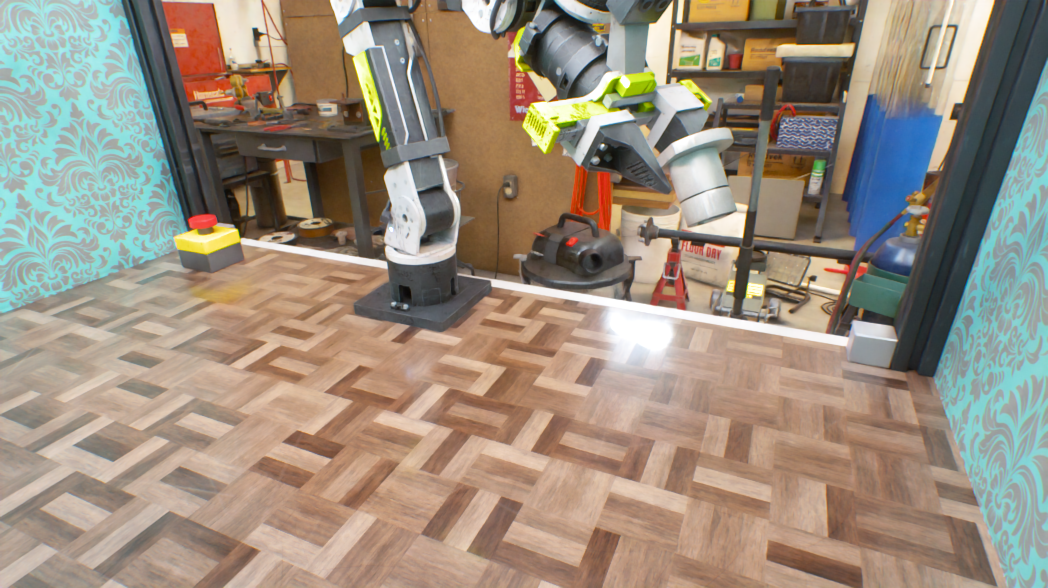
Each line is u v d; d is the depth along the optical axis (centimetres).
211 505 47.3
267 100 477.6
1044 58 48.1
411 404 59.2
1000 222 51.3
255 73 532.7
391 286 77.8
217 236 92.8
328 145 250.4
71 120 85.1
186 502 47.6
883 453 51.1
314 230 313.3
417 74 70.6
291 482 49.4
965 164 53.1
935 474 48.7
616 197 289.7
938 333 59.6
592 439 53.6
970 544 42.2
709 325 73.2
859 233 307.0
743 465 50.0
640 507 45.9
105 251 92.3
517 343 70.1
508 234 304.2
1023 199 47.5
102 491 49.1
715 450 51.9
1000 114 51.4
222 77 481.2
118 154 91.7
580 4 46.2
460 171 301.6
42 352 70.9
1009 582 39.0
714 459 50.8
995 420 45.2
